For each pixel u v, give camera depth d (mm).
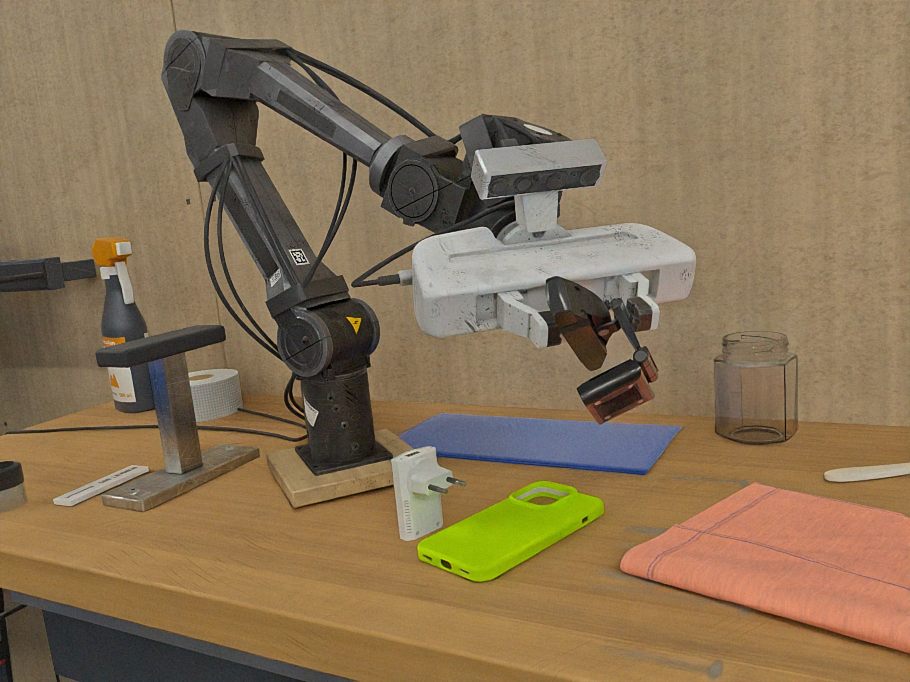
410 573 563
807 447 739
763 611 465
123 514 734
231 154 744
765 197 791
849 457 704
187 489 779
